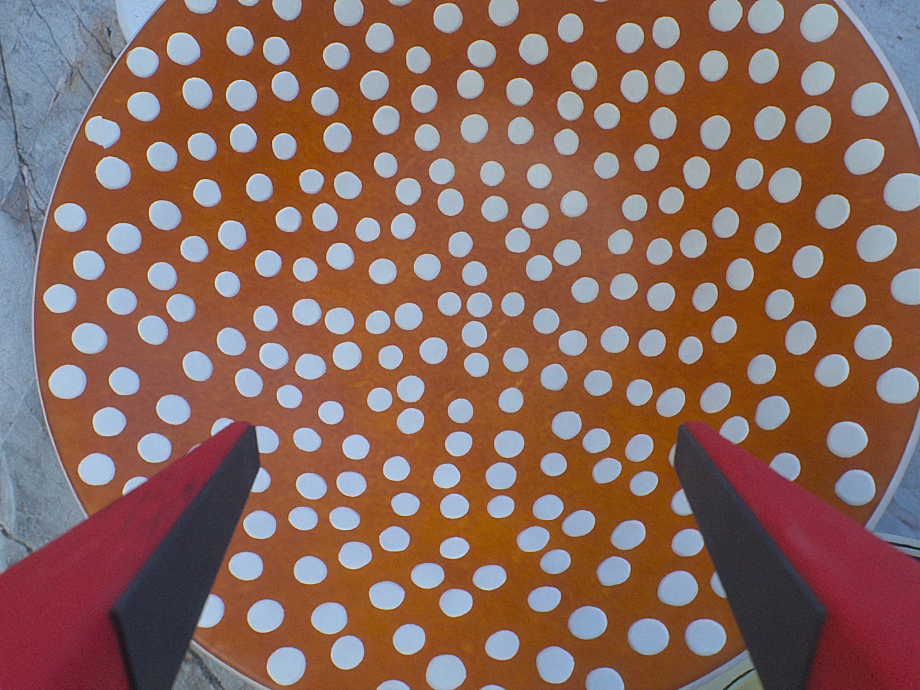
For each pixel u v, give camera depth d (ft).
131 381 0.792
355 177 0.960
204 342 0.859
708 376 0.805
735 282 0.808
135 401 0.786
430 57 0.912
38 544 1.049
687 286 0.858
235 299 0.896
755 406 0.743
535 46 0.886
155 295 0.836
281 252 0.936
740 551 0.358
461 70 0.920
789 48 0.740
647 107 0.862
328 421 0.898
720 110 0.806
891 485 0.623
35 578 0.295
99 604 0.281
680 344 0.848
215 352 0.864
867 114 0.699
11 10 1.235
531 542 0.784
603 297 0.915
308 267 0.949
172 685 0.332
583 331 0.915
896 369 0.651
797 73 0.740
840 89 0.714
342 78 0.909
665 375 0.847
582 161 0.927
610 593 0.700
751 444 0.725
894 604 0.275
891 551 0.312
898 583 0.288
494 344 0.937
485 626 0.706
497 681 0.658
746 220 0.802
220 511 0.399
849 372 0.679
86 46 1.199
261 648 0.682
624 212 0.911
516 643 0.683
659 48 0.826
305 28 0.871
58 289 0.779
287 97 0.897
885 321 0.669
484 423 0.907
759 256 0.788
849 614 0.271
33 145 1.177
